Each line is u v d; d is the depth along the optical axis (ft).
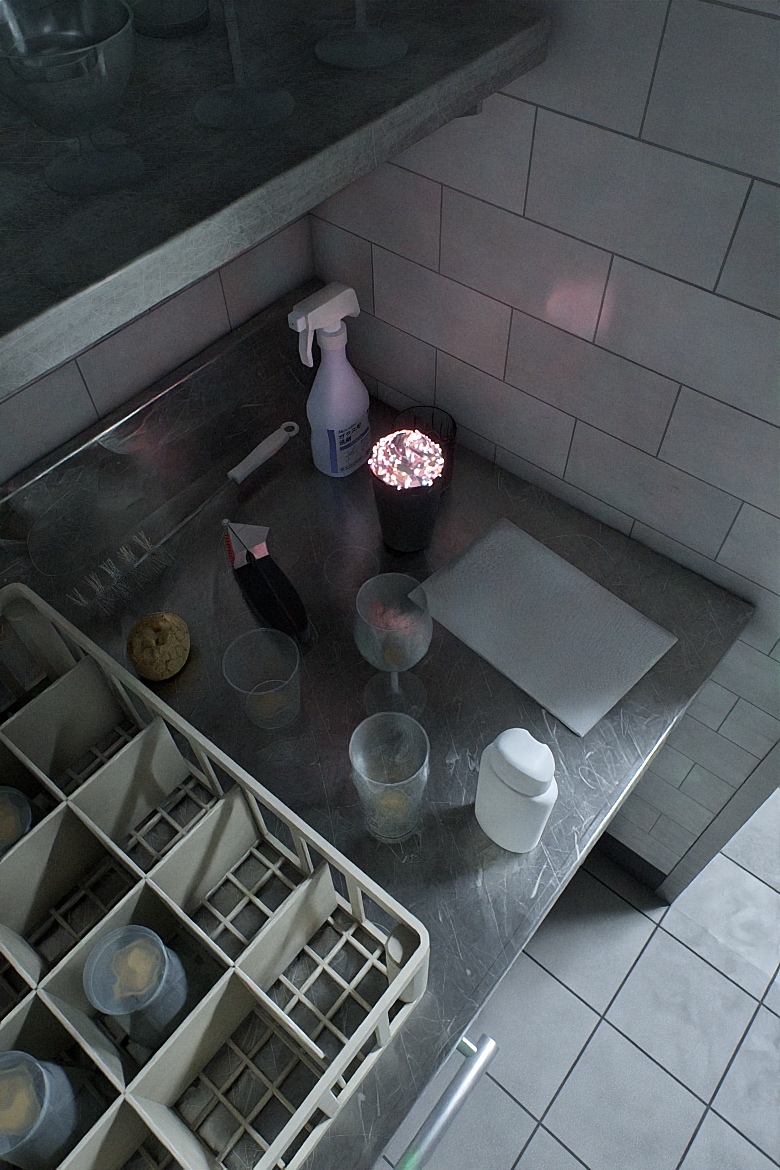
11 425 2.712
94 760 2.721
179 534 3.292
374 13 2.104
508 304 2.898
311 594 3.105
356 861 2.508
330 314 2.893
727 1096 4.577
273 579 3.038
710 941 5.039
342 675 2.894
